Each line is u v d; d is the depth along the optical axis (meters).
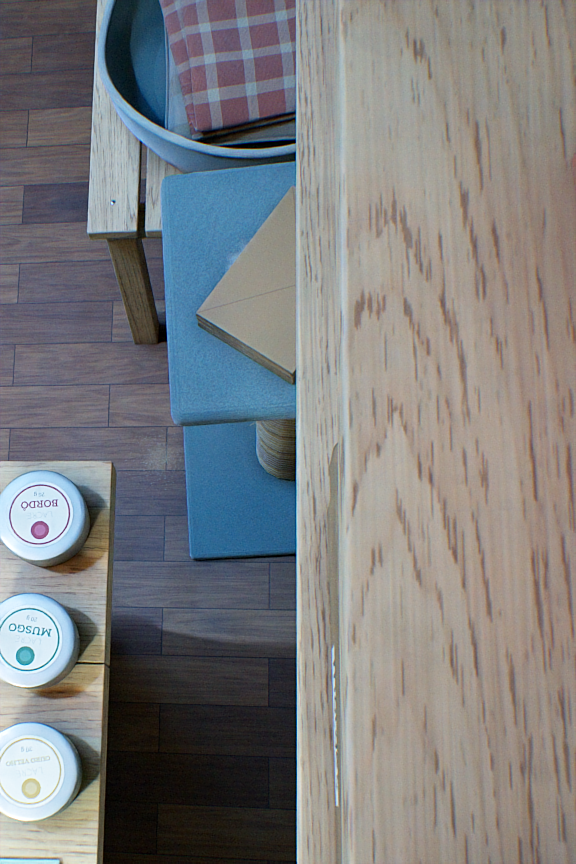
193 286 1.115
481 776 0.253
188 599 1.645
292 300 1.066
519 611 0.260
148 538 1.676
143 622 1.648
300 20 0.663
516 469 0.267
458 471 0.269
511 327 0.275
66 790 0.838
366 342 0.281
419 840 0.252
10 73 1.898
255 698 1.597
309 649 0.580
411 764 0.256
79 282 1.789
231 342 1.086
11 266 1.816
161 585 1.656
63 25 1.902
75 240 1.807
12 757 0.850
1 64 1.905
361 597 0.267
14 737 0.853
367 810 0.256
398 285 0.282
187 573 1.654
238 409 1.080
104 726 0.889
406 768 0.256
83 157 1.839
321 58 0.655
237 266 1.084
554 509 0.264
